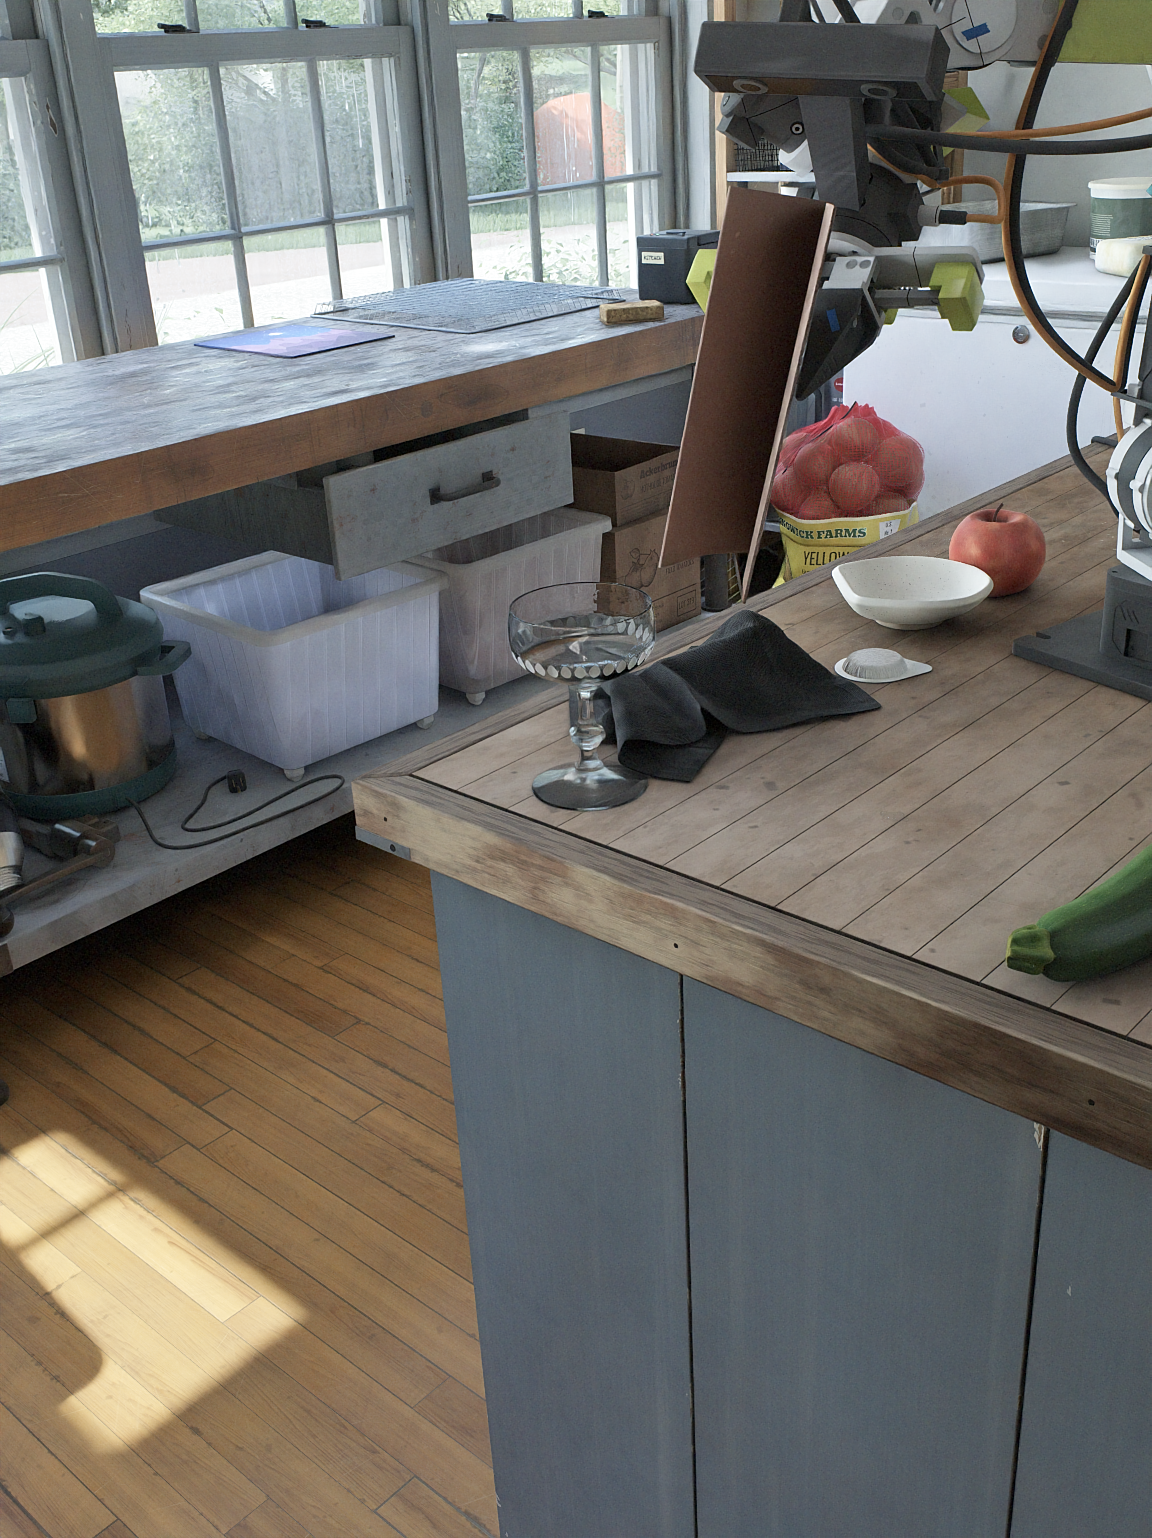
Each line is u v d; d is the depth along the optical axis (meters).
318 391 2.371
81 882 2.270
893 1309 0.841
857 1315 0.863
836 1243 0.854
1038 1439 0.801
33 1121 2.155
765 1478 0.978
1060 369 3.039
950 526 1.384
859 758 0.948
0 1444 1.644
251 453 2.187
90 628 2.374
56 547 2.828
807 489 3.230
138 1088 2.212
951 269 0.827
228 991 2.434
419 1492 1.559
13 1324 1.803
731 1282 0.930
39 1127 2.142
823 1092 0.819
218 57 2.912
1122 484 0.999
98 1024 2.369
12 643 2.338
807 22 0.765
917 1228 0.807
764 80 0.781
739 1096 0.865
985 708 1.007
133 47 2.782
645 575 3.033
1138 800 0.876
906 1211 0.808
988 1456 0.831
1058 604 1.181
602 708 1.023
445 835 0.916
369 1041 2.288
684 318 2.822
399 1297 1.808
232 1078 2.222
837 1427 0.910
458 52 3.341
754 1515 1.000
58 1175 2.045
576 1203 1.013
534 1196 1.044
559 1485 1.160
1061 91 3.412
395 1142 2.069
